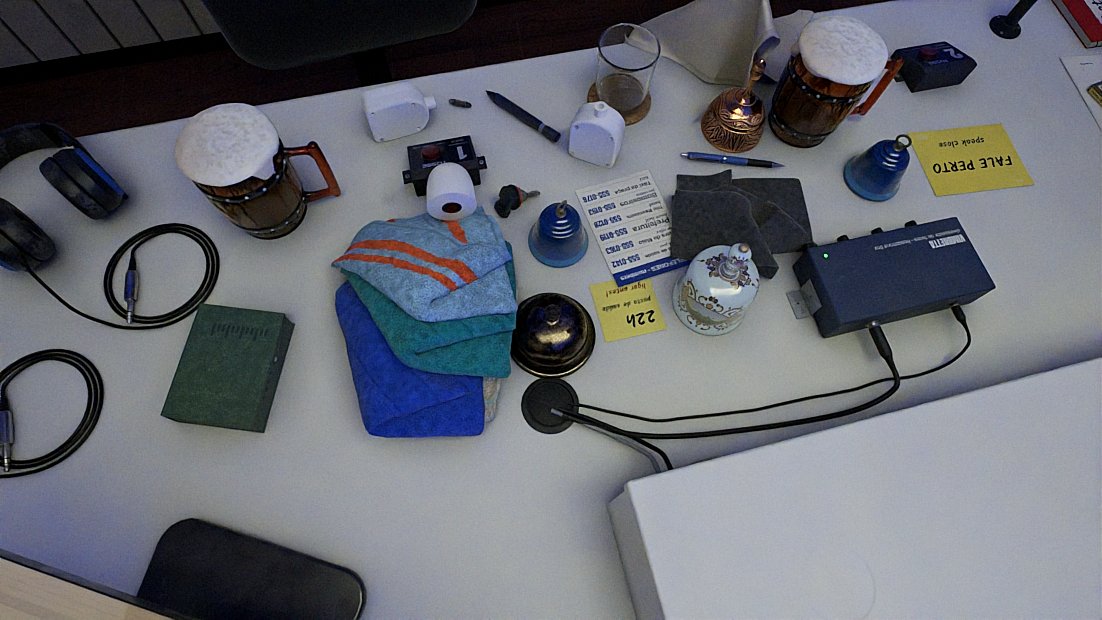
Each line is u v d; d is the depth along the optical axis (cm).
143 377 68.1
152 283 72.5
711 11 78.1
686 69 87.5
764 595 46.1
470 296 64.0
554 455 66.1
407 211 77.2
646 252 75.7
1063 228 79.0
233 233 75.4
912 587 46.6
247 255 74.3
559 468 65.6
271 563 60.0
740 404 68.8
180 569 59.5
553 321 66.0
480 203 77.9
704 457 66.4
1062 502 49.3
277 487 64.0
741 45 80.3
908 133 84.0
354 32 107.2
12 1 156.4
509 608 60.2
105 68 180.9
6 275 72.4
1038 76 89.0
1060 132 85.1
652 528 47.8
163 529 62.1
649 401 68.7
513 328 65.8
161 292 72.1
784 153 82.3
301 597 58.9
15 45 167.3
